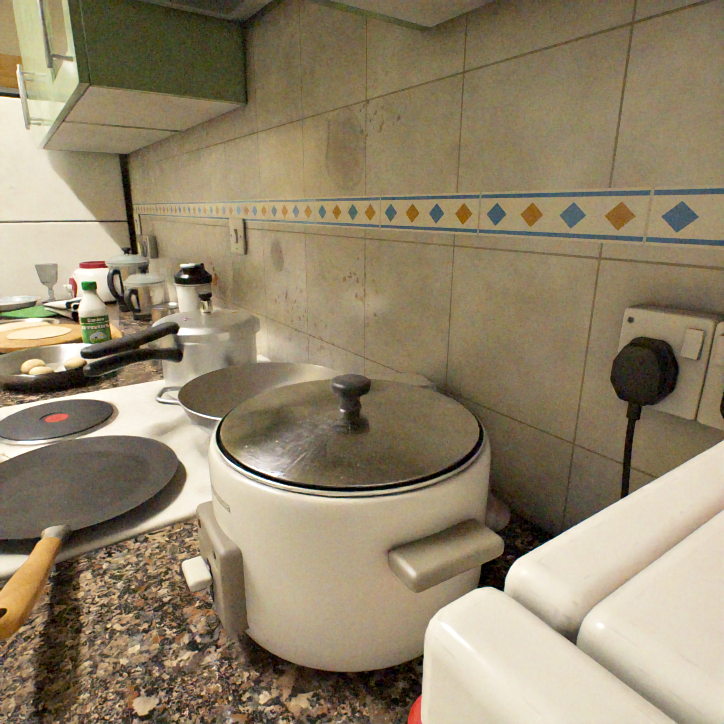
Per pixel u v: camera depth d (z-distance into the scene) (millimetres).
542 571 139
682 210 424
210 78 1025
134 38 935
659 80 423
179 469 724
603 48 457
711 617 123
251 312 1252
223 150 1233
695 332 400
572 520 566
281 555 367
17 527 568
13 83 3134
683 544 151
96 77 917
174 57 980
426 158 664
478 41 567
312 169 905
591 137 479
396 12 572
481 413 656
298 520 353
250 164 1118
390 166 727
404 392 508
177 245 1699
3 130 1889
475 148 595
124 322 1669
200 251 1506
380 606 372
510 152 556
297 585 370
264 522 366
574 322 525
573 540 151
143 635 448
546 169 523
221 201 1298
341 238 863
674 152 423
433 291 694
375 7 558
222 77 1038
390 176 730
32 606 405
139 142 1719
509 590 143
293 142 945
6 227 1964
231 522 393
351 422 428
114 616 468
